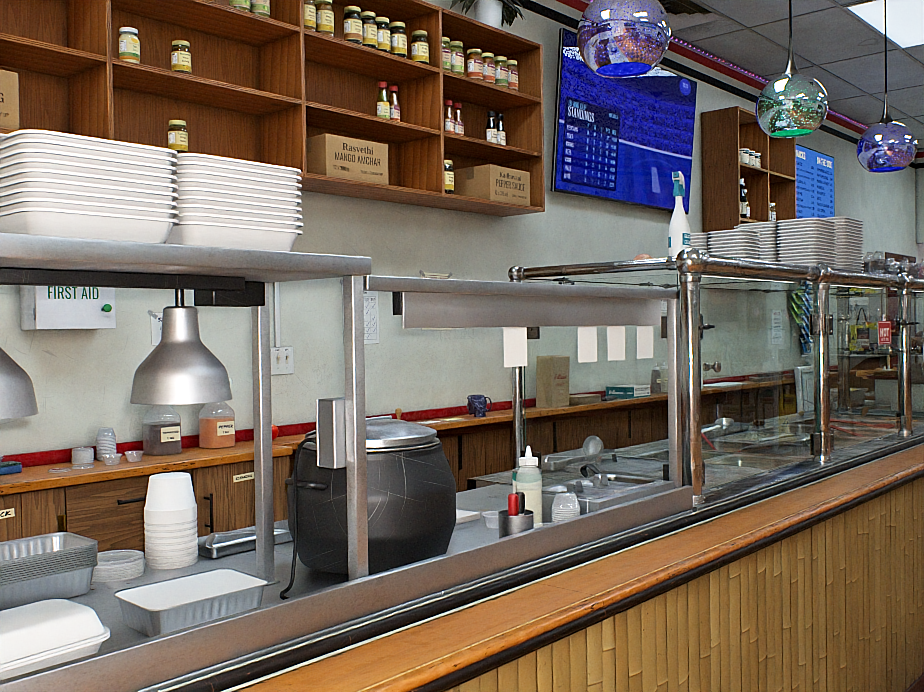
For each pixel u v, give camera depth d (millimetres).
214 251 1312
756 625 2298
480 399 4527
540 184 4733
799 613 2511
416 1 4033
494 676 1532
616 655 1815
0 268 1234
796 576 2486
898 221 10074
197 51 3525
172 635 1253
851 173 8963
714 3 5680
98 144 1233
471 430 4698
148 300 3382
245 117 3689
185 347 1425
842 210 8777
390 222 4304
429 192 4096
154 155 1286
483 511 2378
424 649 1438
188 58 3217
